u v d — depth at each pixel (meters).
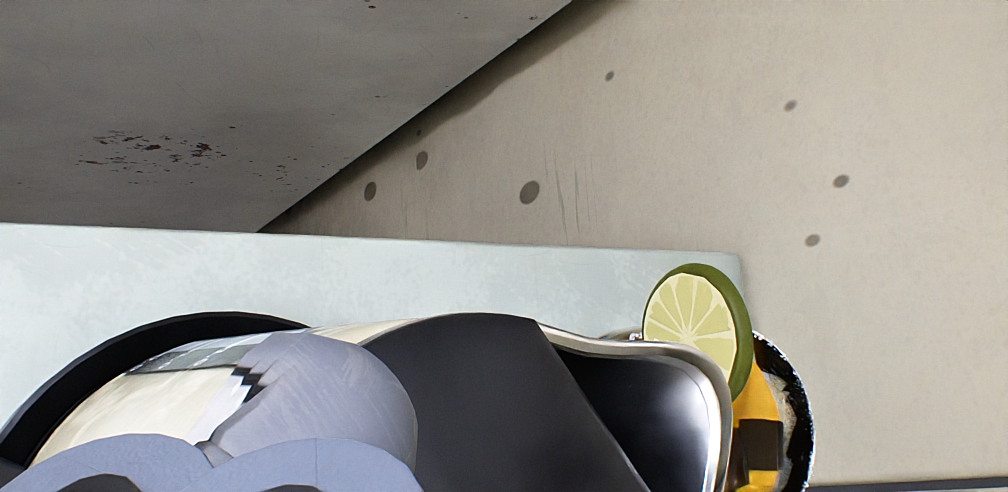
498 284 0.503
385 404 0.097
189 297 0.437
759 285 0.566
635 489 0.254
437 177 0.886
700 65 0.612
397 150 0.953
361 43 0.701
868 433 0.501
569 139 0.722
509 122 0.790
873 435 0.499
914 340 0.481
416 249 0.487
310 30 0.676
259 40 0.685
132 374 0.362
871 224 0.504
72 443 0.337
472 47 0.720
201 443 0.089
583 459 0.247
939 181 0.473
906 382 0.484
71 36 0.659
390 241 0.482
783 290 0.551
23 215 1.040
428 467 0.228
